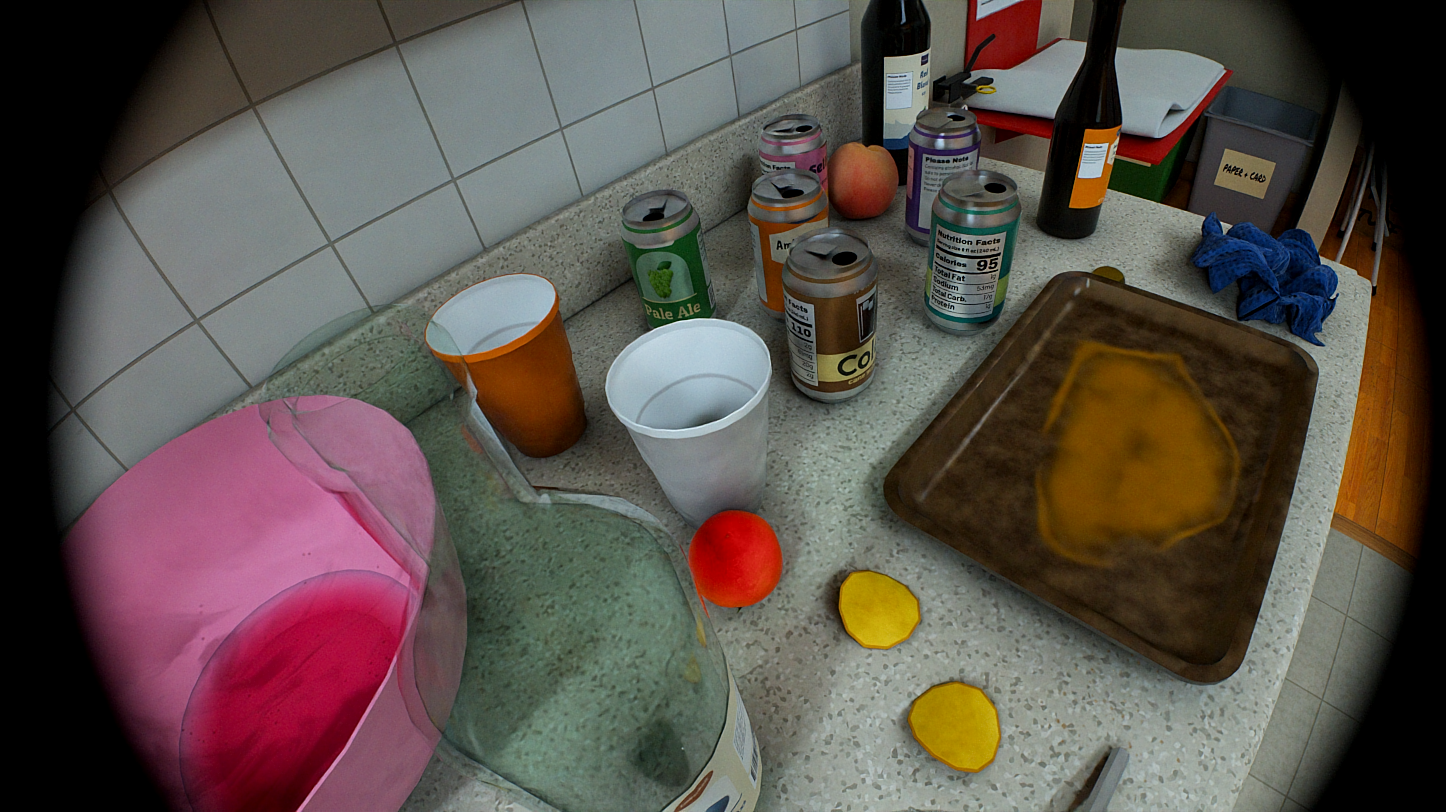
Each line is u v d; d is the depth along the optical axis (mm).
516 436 445
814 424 457
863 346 427
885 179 613
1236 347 440
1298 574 318
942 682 314
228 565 378
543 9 459
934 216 450
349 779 206
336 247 429
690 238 479
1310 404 375
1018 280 549
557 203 550
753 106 669
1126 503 368
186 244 354
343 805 208
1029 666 312
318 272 427
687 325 370
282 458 375
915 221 589
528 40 463
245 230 379
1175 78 912
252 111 350
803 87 705
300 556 394
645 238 469
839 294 389
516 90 476
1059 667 309
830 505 403
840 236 416
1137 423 411
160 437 387
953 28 895
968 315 480
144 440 379
